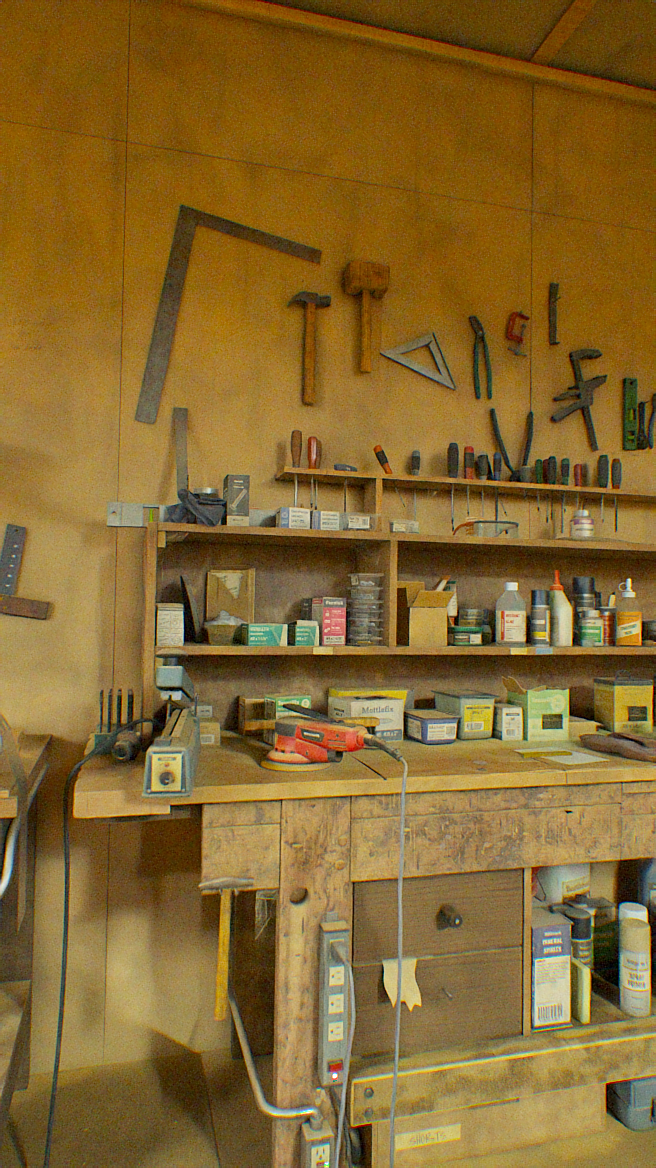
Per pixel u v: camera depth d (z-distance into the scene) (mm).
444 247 2260
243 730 1960
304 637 1855
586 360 2377
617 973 1916
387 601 1888
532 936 1646
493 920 1613
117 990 1958
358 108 2200
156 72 2049
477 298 2284
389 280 2210
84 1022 1935
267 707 1843
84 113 1997
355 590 1928
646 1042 1627
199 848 2023
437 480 2098
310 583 2112
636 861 2375
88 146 1997
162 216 2043
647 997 1715
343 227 2178
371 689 2077
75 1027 1929
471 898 1601
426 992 1569
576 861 1625
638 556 2283
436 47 2238
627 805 1668
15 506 1926
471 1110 1623
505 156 2322
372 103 2212
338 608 1909
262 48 2129
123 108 2024
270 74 2133
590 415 2354
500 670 2258
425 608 1938
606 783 1649
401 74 2238
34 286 1952
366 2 2114
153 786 1286
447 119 2274
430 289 2244
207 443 2058
